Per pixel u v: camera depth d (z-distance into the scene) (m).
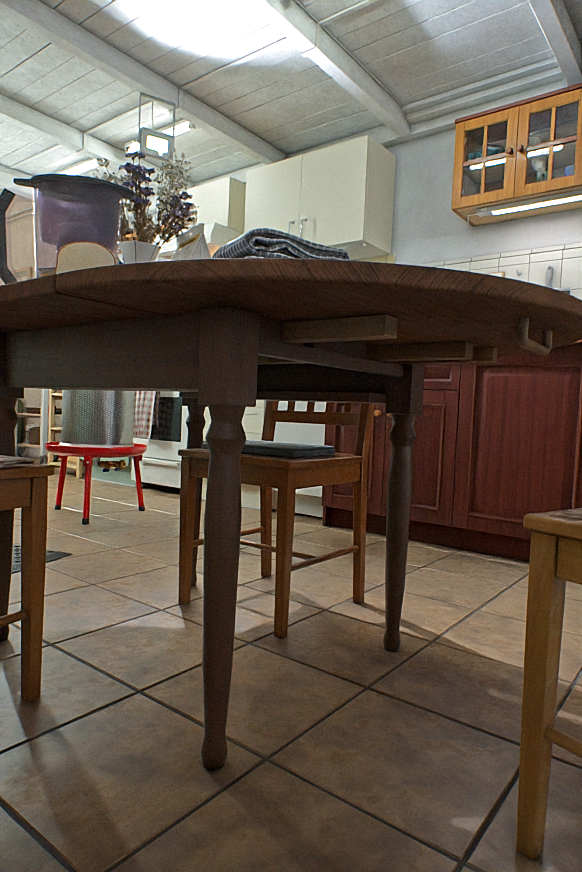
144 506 3.111
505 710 1.126
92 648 1.331
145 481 3.862
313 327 0.934
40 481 1.065
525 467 2.273
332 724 1.049
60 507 3.044
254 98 3.075
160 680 1.190
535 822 0.738
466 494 2.420
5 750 0.933
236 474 0.881
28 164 4.055
